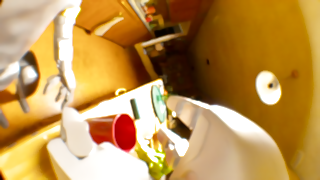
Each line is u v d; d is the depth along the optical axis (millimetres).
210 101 4142
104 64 1474
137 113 386
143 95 547
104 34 1331
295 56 396
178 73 8741
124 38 1774
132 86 2400
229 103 2549
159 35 7075
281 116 709
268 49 808
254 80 1306
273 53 738
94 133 131
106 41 1603
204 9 1998
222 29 1850
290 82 540
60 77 213
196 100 9158
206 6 1854
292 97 519
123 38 1758
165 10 1876
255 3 653
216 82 3305
